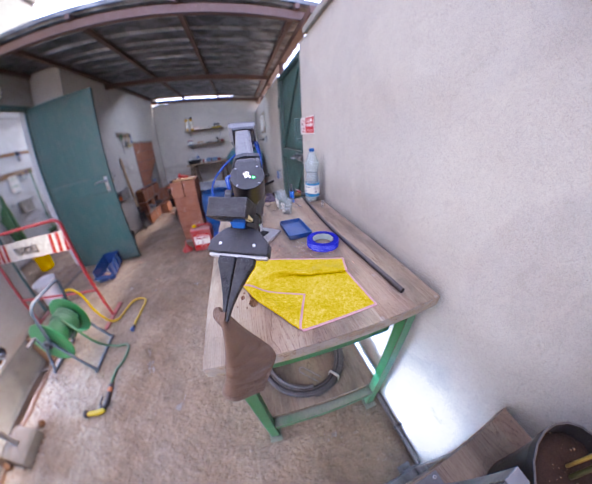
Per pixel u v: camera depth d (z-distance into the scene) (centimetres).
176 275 193.4
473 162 36.4
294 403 76.7
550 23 13.5
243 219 29.9
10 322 86.8
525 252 28.5
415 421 62.8
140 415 76.6
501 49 22.9
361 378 85.5
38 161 137.8
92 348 107.8
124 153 266.9
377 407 86.2
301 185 187.6
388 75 53.3
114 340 117.7
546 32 14.7
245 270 33.1
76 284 171.5
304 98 126.8
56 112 126.5
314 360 96.1
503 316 33.3
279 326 44.4
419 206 54.9
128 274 193.0
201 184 317.0
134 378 95.3
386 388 83.9
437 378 52.7
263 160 383.9
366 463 63.1
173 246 249.0
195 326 137.4
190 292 171.0
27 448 34.5
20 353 87.2
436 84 39.3
